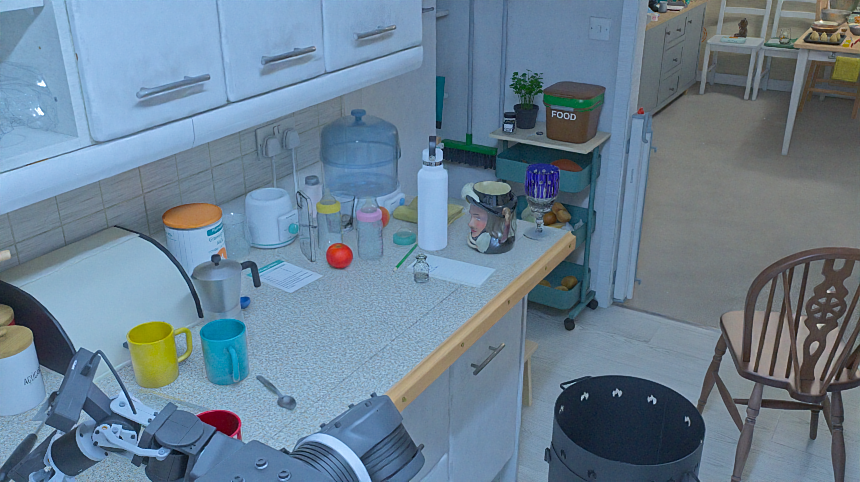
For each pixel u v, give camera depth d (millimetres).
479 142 3629
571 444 1892
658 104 6121
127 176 1751
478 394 2113
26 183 1229
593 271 3561
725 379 3080
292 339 1623
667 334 3379
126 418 1044
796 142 5761
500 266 1923
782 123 6193
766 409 2909
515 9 3309
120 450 1060
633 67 3140
